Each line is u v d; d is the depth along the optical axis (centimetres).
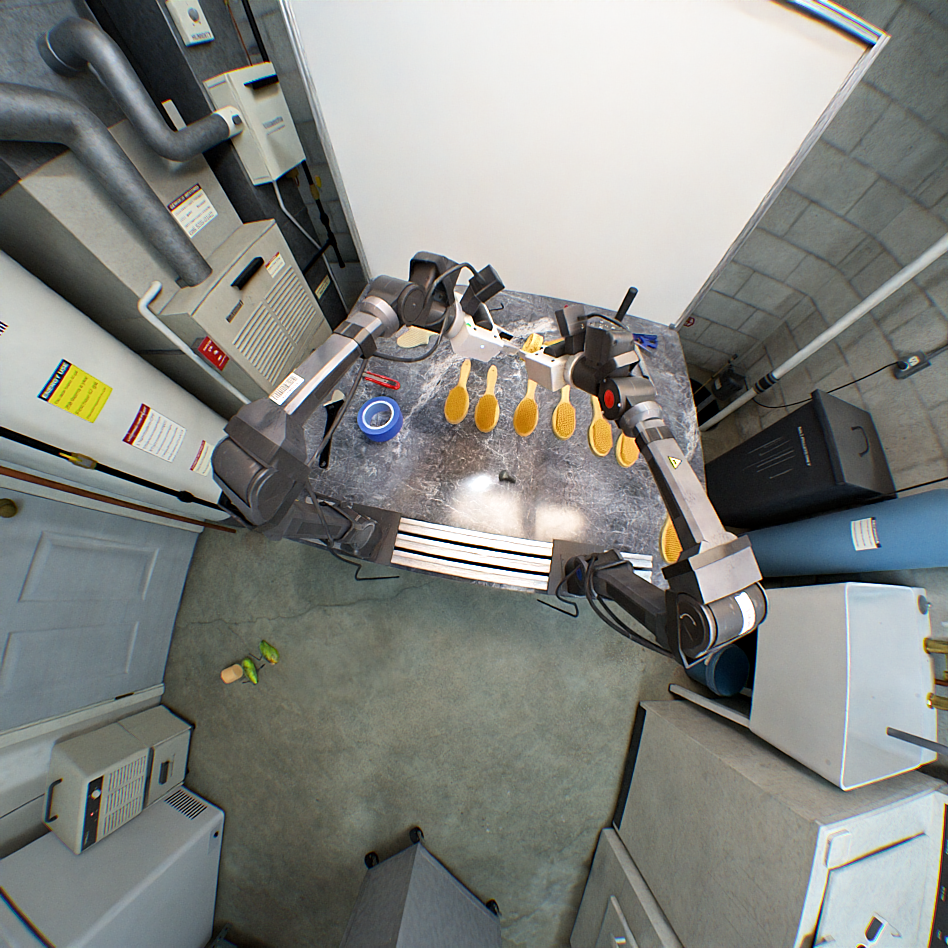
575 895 74.6
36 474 54.4
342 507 51.4
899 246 53.8
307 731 105.4
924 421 53.1
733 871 35.6
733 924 27.4
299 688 112.8
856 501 72.8
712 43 22.9
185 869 53.9
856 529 62.2
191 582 127.5
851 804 28.4
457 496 71.2
